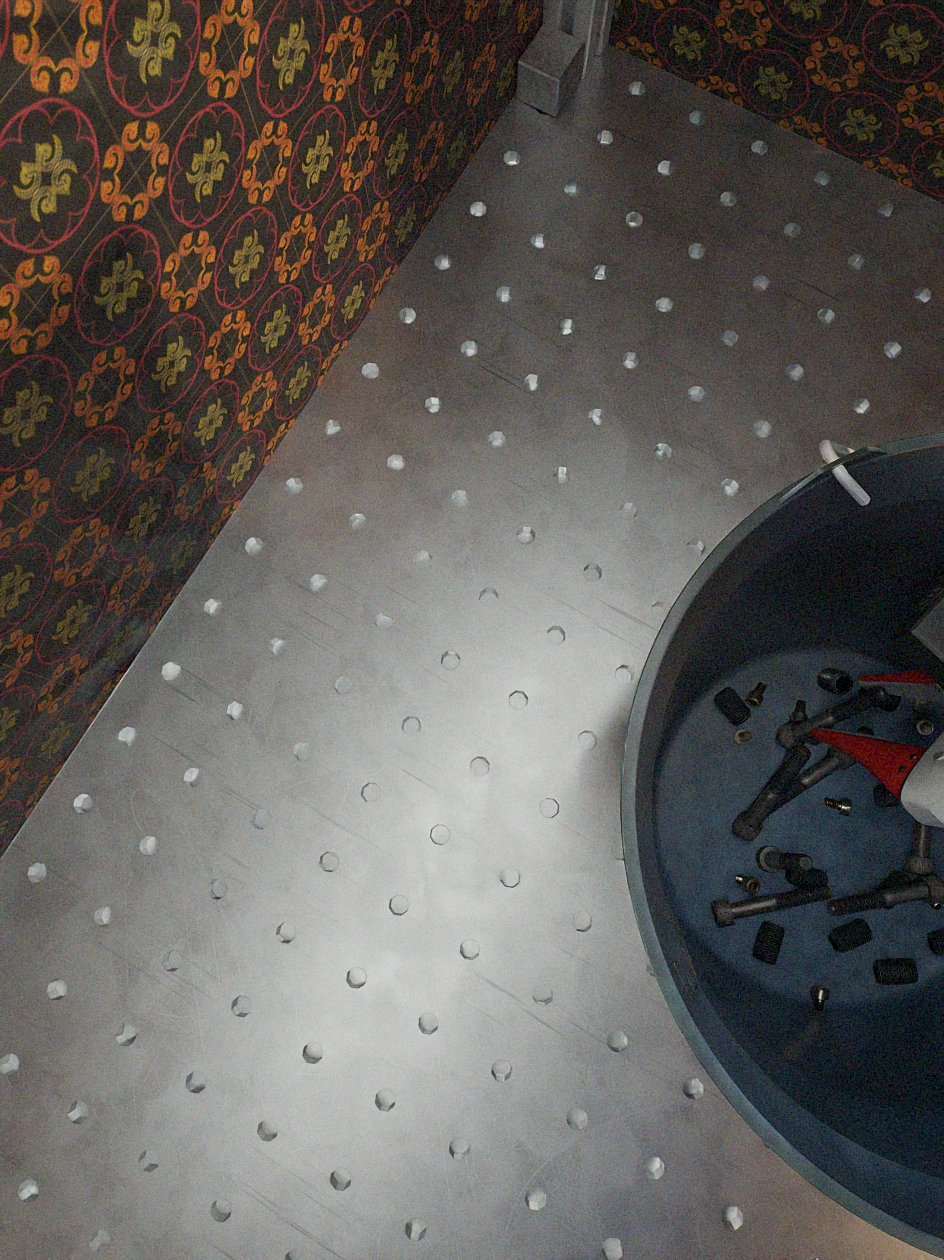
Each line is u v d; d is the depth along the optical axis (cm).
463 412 65.1
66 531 46.6
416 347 66.2
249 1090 55.9
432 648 61.5
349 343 66.3
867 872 57.6
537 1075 55.9
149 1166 55.8
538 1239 54.0
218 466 58.0
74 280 37.8
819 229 67.7
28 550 44.6
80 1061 56.4
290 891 58.3
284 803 59.5
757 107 69.3
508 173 69.1
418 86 55.8
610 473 64.0
